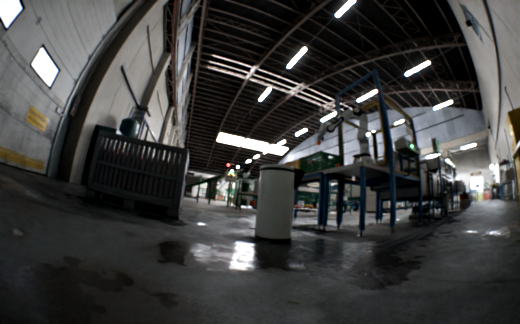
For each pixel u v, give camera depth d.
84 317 0.106
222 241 1.069
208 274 0.519
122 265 0.379
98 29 1.779
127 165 1.528
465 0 1.283
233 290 0.432
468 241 0.576
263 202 1.376
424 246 0.778
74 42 1.325
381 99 1.918
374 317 0.259
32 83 0.760
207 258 0.689
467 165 11.780
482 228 0.709
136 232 0.795
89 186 1.266
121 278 0.306
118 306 0.194
